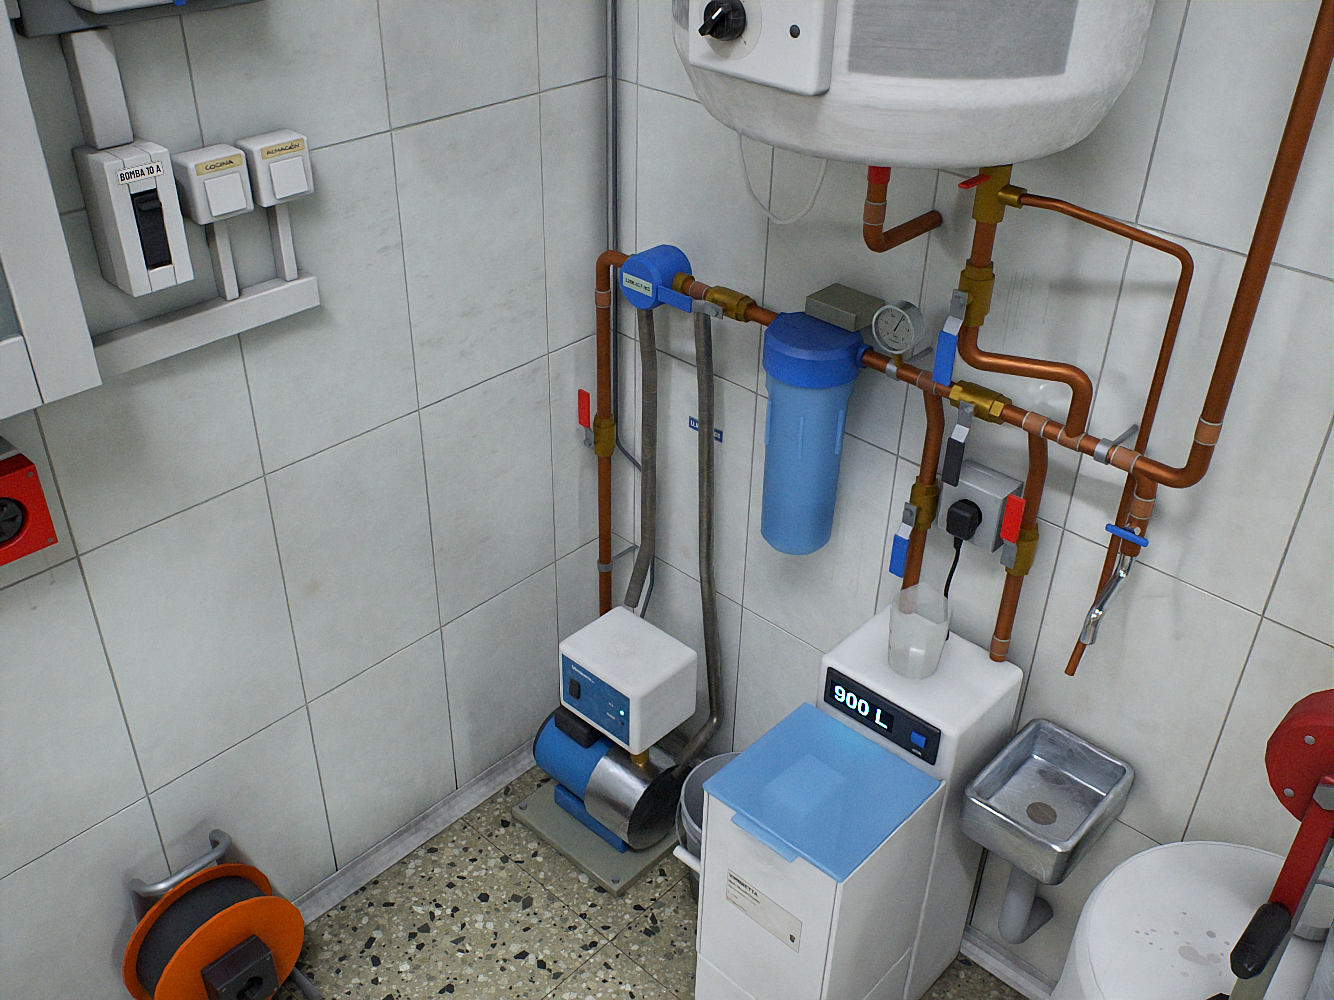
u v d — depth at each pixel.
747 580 2.030
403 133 1.580
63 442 1.403
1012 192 1.274
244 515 1.628
